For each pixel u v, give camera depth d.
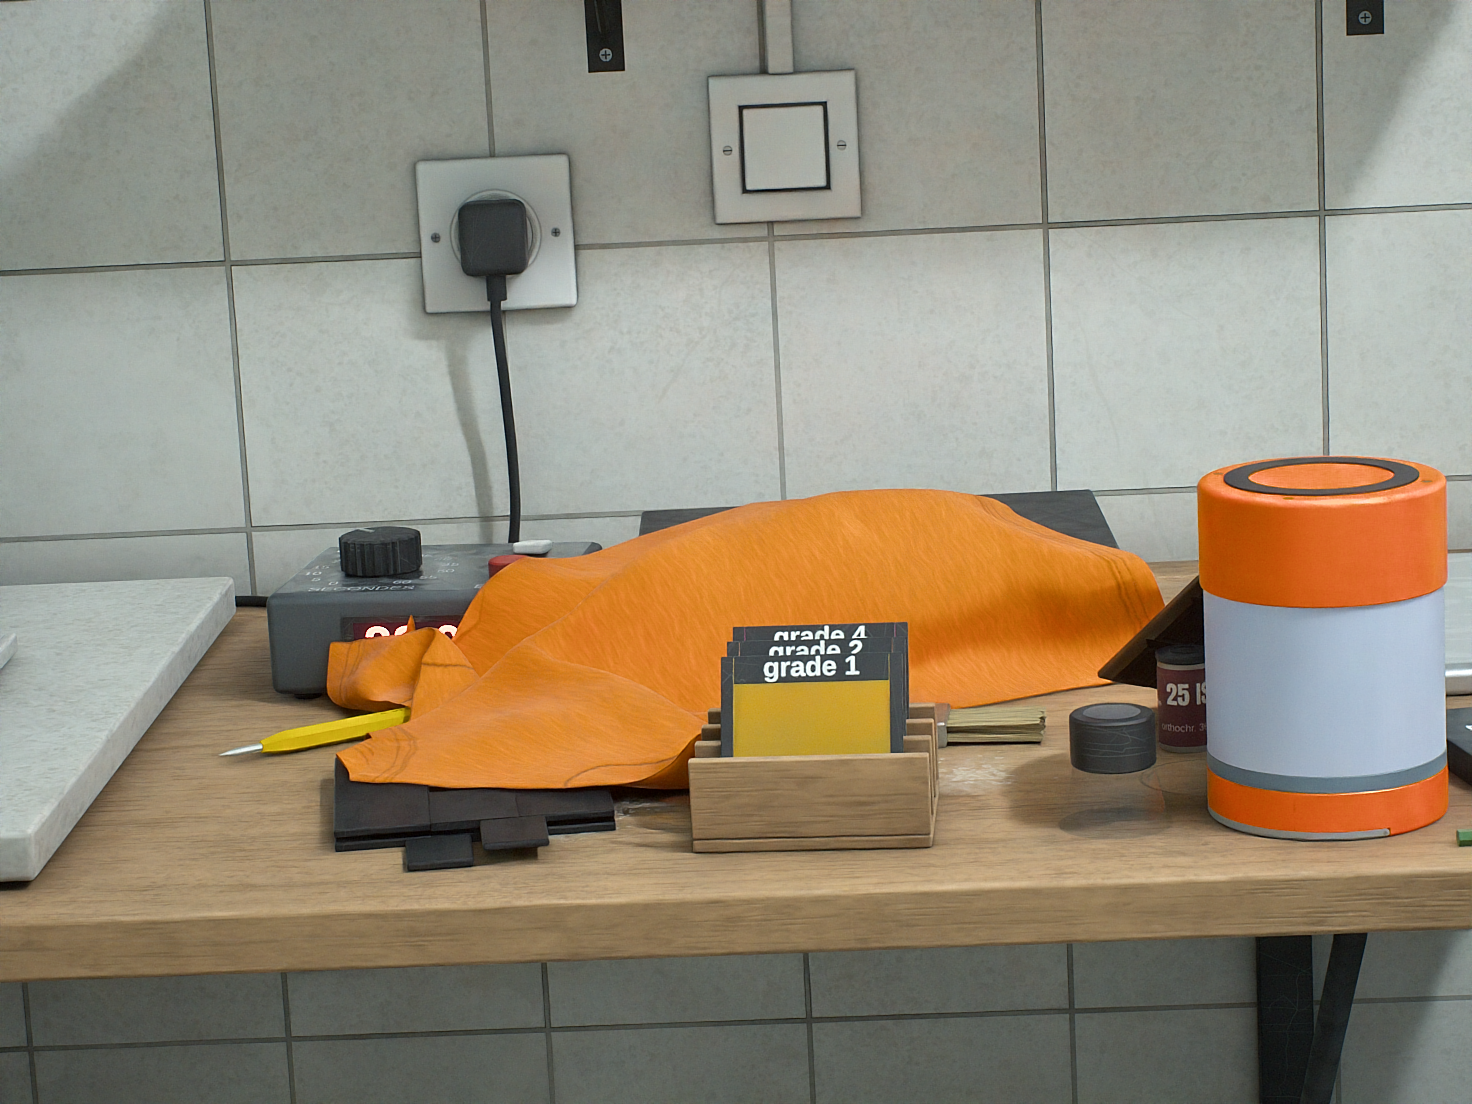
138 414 2.077
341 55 2.032
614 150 2.037
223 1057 2.153
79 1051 2.155
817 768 1.544
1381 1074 2.128
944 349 2.052
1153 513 2.066
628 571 1.806
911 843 1.547
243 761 1.744
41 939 1.515
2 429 2.082
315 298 2.060
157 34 2.033
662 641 1.798
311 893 1.529
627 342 2.058
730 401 2.063
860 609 1.805
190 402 2.074
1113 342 2.048
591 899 1.503
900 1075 2.139
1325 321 2.041
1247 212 2.030
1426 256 2.031
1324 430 2.053
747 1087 2.144
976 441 2.062
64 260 2.061
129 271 2.061
